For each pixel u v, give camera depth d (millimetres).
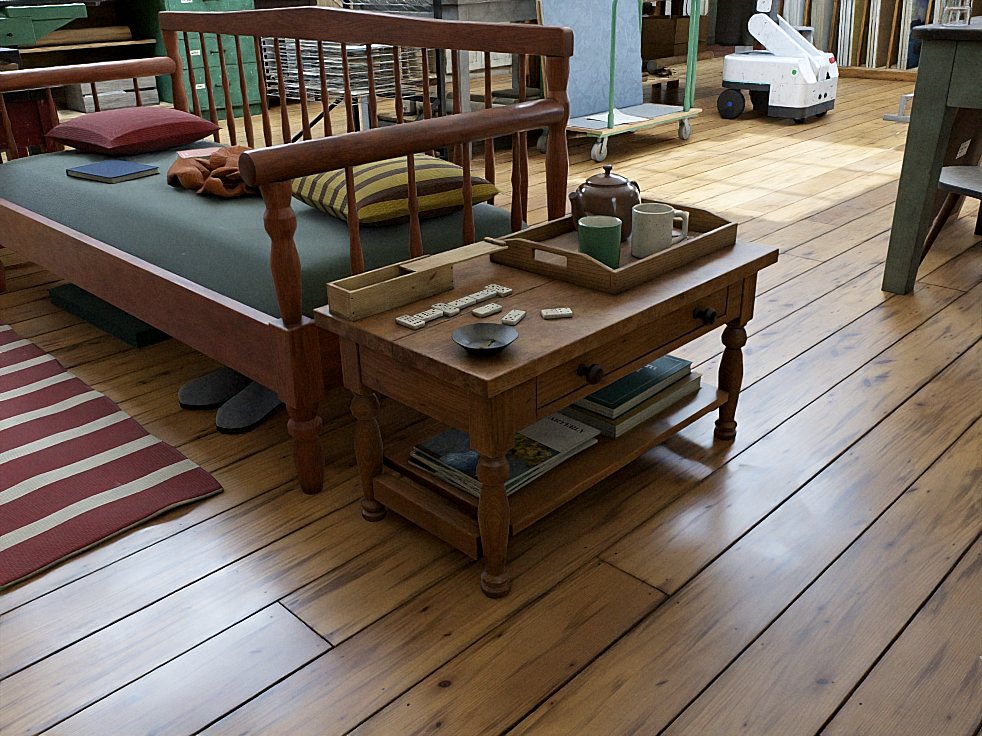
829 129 5251
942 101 2446
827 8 7413
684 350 2351
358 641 1367
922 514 1641
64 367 2343
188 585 1507
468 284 1602
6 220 2548
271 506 1716
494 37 2017
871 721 1202
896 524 1614
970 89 2390
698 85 7187
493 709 1236
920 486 1726
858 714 1214
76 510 1703
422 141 1685
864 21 7184
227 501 1735
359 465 1617
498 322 1430
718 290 1690
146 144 2675
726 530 1609
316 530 1640
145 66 3031
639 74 5090
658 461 1835
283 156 1486
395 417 2041
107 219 2190
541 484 1541
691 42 4758
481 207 2066
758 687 1262
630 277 1550
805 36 7466
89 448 1928
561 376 1404
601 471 1578
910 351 2311
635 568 1515
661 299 1509
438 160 1996
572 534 1609
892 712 1216
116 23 6106
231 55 5996
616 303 1496
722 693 1254
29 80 2787
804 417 1995
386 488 1586
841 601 1426
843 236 3263
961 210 3551
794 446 1878
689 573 1499
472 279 1626
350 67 4343
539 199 3876
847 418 1986
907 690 1251
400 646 1355
